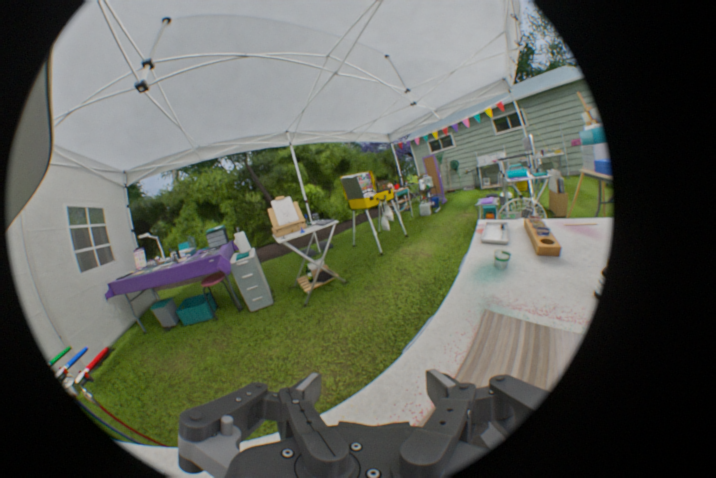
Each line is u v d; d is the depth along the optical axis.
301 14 0.690
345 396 0.362
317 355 0.651
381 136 3.351
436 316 0.159
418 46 0.968
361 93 2.014
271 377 0.525
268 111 1.783
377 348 0.594
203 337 0.849
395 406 0.061
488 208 1.217
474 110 2.463
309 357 0.658
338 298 1.221
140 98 0.746
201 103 1.251
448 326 0.129
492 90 0.926
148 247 2.667
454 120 3.104
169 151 1.541
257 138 2.157
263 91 1.464
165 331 0.836
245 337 0.885
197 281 2.196
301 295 1.391
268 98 1.584
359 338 0.719
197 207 3.328
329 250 2.475
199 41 0.674
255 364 0.613
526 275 0.088
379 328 0.733
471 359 0.062
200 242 2.771
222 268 1.089
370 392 0.089
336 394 0.379
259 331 0.952
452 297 0.174
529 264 0.096
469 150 2.958
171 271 0.938
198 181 2.976
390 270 1.378
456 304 0.156
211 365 0.574
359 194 1.933
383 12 0.571
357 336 0.742
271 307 1.266
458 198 2.841
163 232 2.644
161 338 0.714
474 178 3.030
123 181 1.213
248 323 1.066
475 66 0.809
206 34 0.648
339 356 0.623
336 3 0.544
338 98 1.975
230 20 0.623
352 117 2.516
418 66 1.375
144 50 0.415
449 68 1.123
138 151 1.192
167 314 0.917
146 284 0.803
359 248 2.248
